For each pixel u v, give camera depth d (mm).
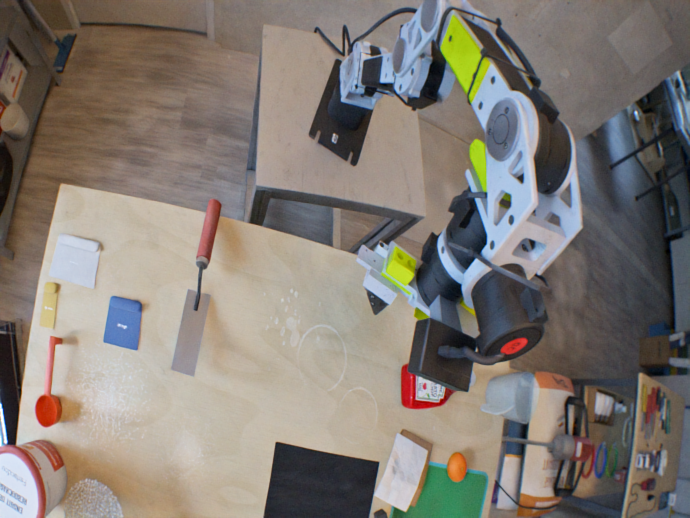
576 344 1475
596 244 1547
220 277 671
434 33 285
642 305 1529
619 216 1587
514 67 206
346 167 700
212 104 1532
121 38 1563
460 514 633
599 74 730
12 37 1263
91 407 643
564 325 1483
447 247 297
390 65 410
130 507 627
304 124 707
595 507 807
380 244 385
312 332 665
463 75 242
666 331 1361
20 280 1440
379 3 1087
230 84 1544
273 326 665
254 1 1261
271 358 659
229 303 667
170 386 651
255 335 662
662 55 388
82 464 632
